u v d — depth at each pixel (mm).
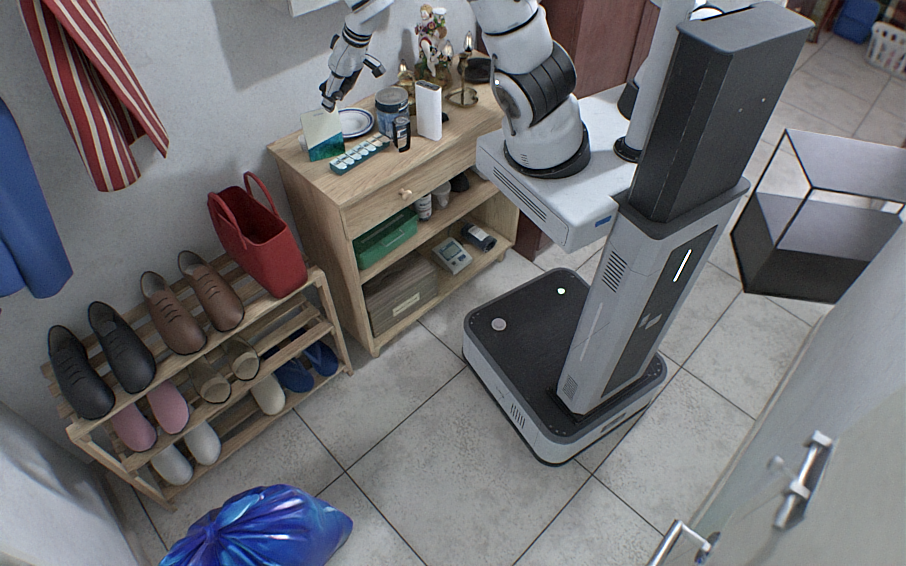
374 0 928
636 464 1653
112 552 1256
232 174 1378
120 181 1029
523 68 814
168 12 1027
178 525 1522
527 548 1492
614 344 1186
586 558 1470
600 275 1087
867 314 1221
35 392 1278
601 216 929
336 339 1696
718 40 676
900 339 831
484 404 1797
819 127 2945
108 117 971
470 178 1855
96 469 1570
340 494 1597
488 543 1502
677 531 579
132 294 1352
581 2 1385
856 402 846
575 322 1704
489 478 1630
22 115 927
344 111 1457
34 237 981
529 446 1606
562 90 855
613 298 1080
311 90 1408
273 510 1195
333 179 1289
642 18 1666
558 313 1727
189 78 1145
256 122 1341
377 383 1851
